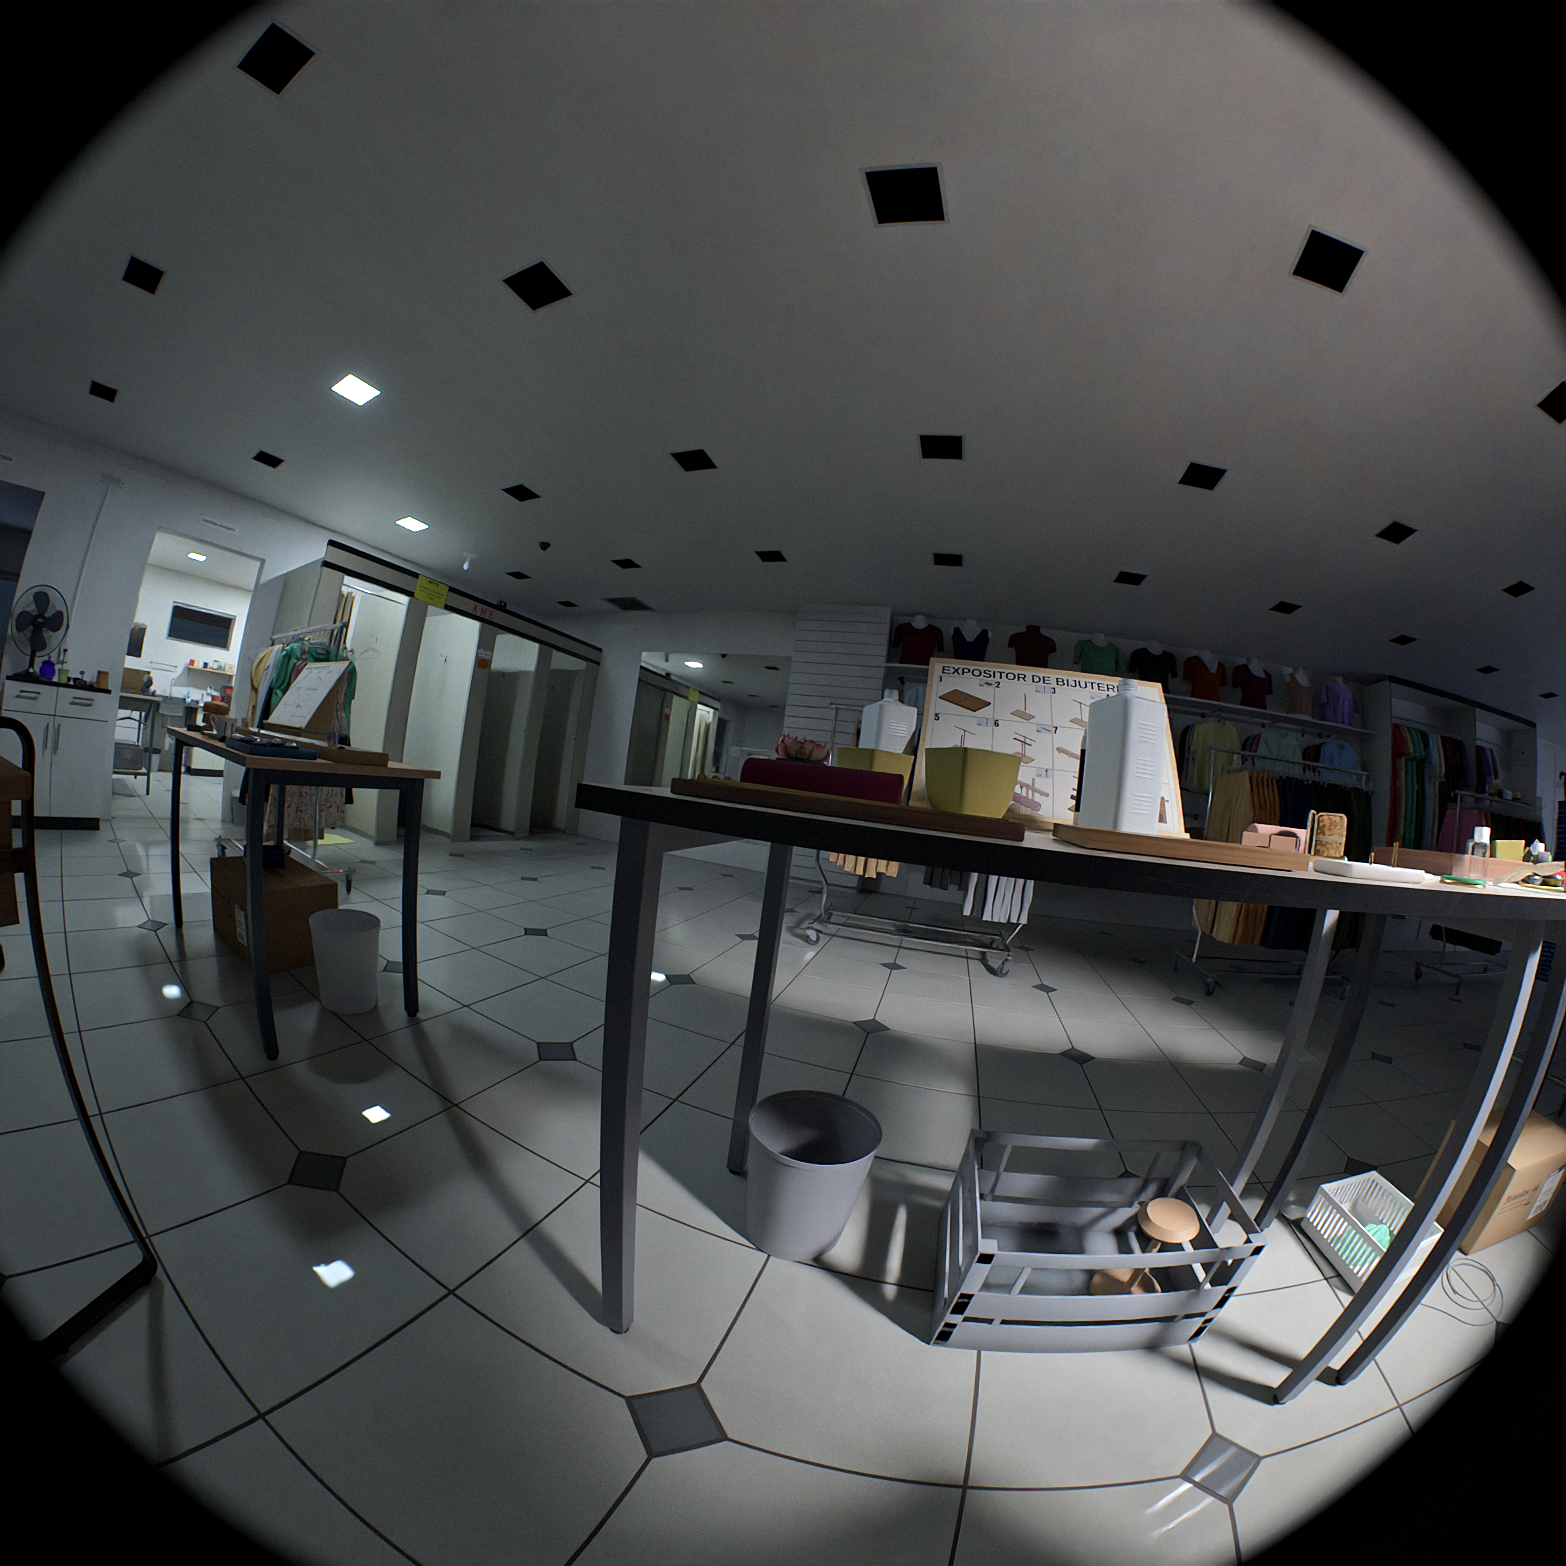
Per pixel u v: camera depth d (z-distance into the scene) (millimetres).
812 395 1950
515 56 401
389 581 3216
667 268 1278
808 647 4746
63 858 1174
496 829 5078
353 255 952
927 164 770
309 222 726
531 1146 943
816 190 927
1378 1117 761
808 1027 1821
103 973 762
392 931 1961
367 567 3012
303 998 1212
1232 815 2309
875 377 1771
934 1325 542
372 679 3656
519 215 979
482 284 1264
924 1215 861
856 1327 568
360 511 3124
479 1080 1139
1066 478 2150
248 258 744
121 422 1226
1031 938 3385
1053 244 928
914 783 818
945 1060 1610
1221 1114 1081
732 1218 835
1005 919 2551
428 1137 863
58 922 792
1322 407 999
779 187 927
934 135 671
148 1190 333
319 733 1558
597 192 932
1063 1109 1261
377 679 3628
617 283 1342
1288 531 1812
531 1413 326
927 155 741
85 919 920
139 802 2536
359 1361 298
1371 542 1503
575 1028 1552
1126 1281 550
